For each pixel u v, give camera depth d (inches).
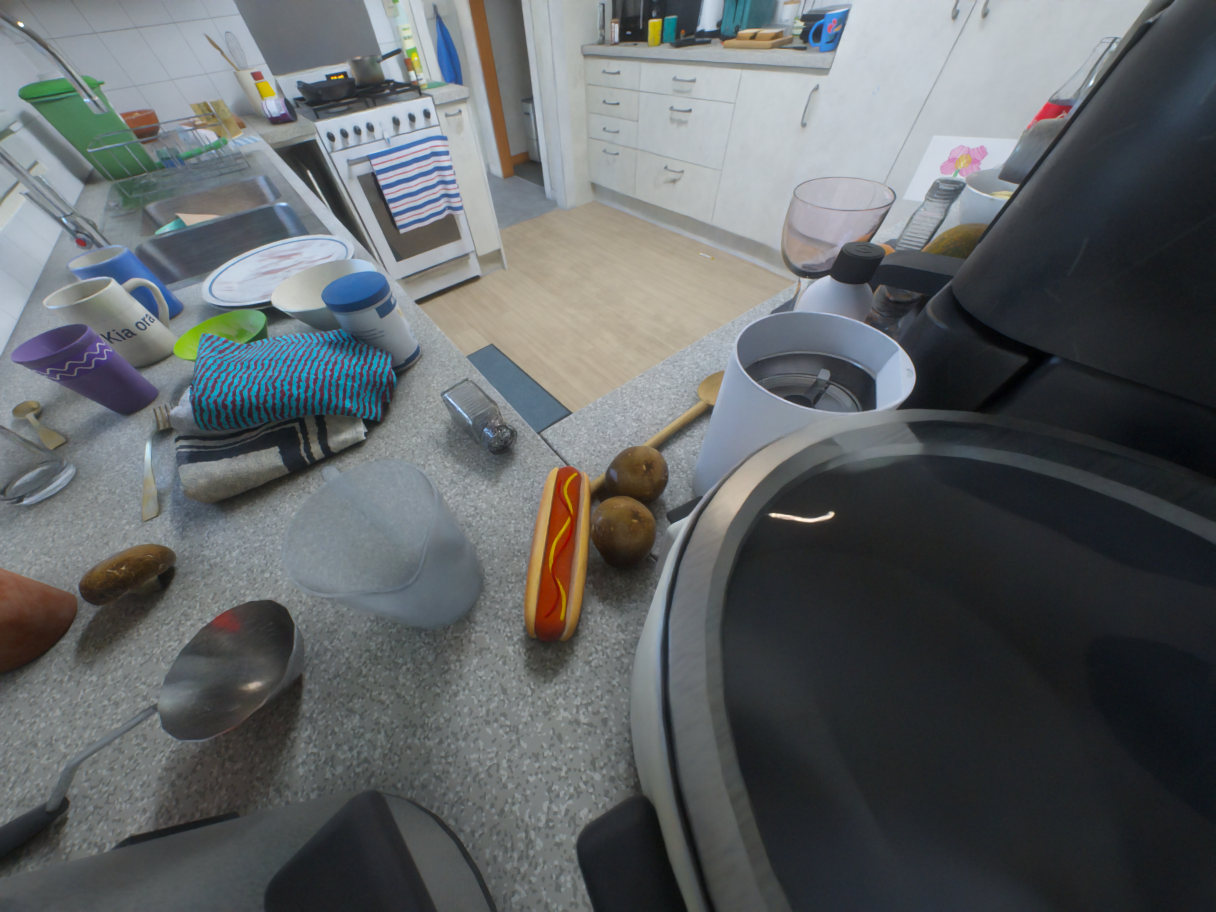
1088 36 43.32
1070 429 7.34
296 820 5.84
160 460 16.48
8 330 24.76
